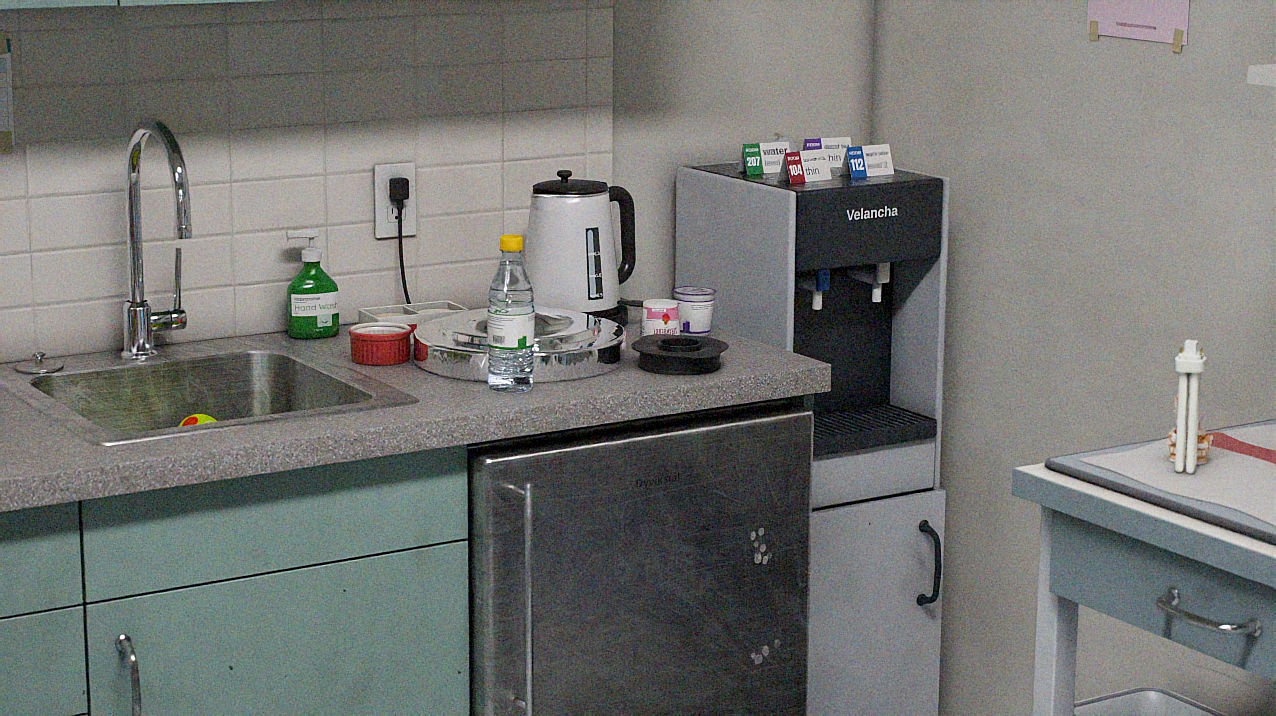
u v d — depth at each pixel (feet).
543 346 11.238
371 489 10.517
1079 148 12.530
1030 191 12.890
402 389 11.012
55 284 11.541
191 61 11.691
